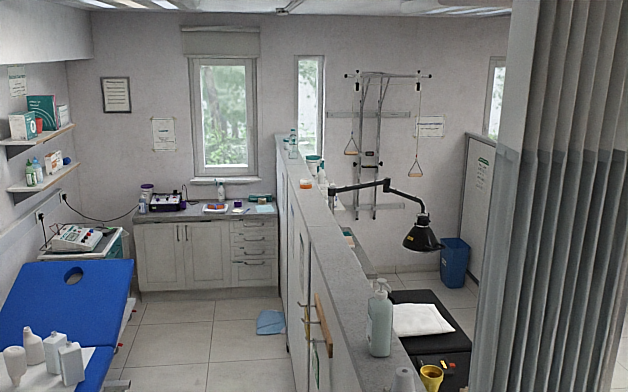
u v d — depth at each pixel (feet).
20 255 11.312
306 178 9.700
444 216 17.107
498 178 3.104
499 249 3.068
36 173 11.042
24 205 11.578
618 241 3.060
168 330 13.774
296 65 15.463
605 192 3.034
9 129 10.933
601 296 3.078
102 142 15.133
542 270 3.058
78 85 14.622
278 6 12.013
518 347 3.168
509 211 2.894
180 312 14.710
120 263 10.844
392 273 17.391
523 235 2.925
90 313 9.739
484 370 3.300
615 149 2.906
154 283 14.857
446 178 16.743
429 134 16.256
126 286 10.353
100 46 14.410
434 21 15.319
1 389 7.998
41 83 12.721
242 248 14.881
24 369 7.968
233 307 15.021
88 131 15.000
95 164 15.283
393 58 15.474
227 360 12.483
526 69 2.700
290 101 15.459
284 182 12.550
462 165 16.685
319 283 6.762
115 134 15.114
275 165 15.944
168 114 15.138
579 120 2.810
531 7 2.646
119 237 13.328
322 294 6.510
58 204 13.247
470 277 16.345
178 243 14.612
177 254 14.699
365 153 15.830
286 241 12.371
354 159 16.195
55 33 11.489
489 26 15.555
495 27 15.585
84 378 8.233
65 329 9.413
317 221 7.775
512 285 3.056
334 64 15.315
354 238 13.127
